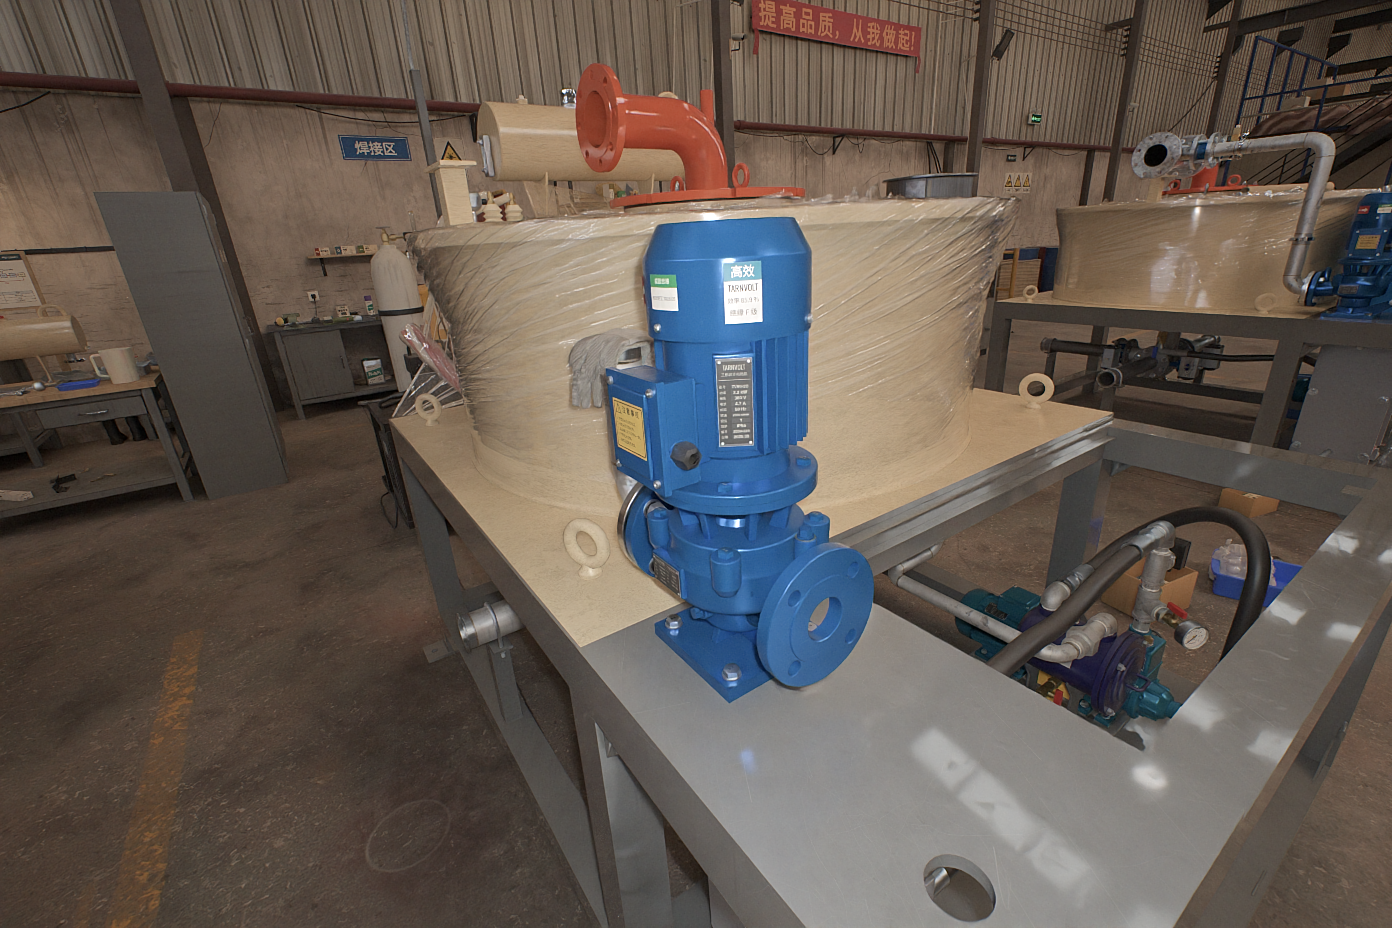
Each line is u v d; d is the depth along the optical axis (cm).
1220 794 58.3
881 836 54.4
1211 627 216.2
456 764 176.7
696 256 56.5
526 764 151.8
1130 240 337.3
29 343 342.9
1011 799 57.2
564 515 122.0
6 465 475.5
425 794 167.5
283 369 596.0
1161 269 329.5
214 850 155.0
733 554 66.3
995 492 130.7
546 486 126.5
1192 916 52.3
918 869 51.5
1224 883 116.4
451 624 210.1
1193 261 320.1
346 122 573.9
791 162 884.6
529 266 108.7
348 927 135.5
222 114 523.3
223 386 372.1
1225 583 230.8
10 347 339.3
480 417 137.0
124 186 500.6
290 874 147.9
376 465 428.8
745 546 67.8
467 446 167.6
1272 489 135.2
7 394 339.7
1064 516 175.2
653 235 61.6
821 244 101.7
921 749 63.2
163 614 260.8
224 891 144.7
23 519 369.6
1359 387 281.4
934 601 143.1
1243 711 67.7
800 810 57.3
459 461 156.2
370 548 308.8
